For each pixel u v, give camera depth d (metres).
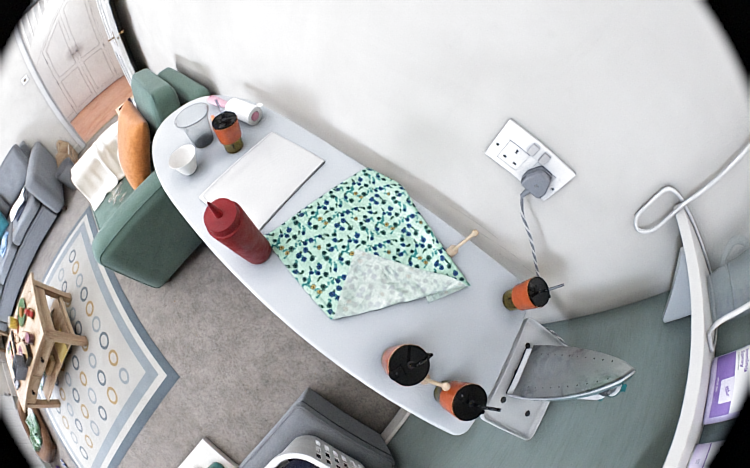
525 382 0.349
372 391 1.086
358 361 0.370
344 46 0.381
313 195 0.488
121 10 0.675
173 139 0.500
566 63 0.193
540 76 0.232
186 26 0.553
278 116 0.576
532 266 0.507
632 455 0.106
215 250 0.407
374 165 0.618
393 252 0.461
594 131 0.227
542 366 0.338
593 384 0.207
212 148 0.503
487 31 0.230
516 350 0.438
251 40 0.484
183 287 1.129
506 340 0.418
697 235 0.136
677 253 0.193
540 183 0.324
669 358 0.159
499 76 0.273
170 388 0.869
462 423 0.339
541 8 0.158
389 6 0.273
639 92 0.138
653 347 0.212
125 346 0.875
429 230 0.479
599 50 0.146
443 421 0.339
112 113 1.607
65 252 0.934
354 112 0.512
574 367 0.265
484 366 0.391
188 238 1.036
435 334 0.407
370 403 1.056
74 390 0.557
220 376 0.979
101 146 0.724
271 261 0.418
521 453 0.340
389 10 0.279
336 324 0.391
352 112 0.516
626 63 0.128
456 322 0.422
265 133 0.544
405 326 0.407
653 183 0.190
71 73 1.024
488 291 0.458
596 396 0.235
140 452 0.595
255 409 0.944
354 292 0.415
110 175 0.823
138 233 0.719
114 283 1.004
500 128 0.337
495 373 0.387
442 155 0.459
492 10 0.201
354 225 0.473
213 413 0.879
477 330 0.420
